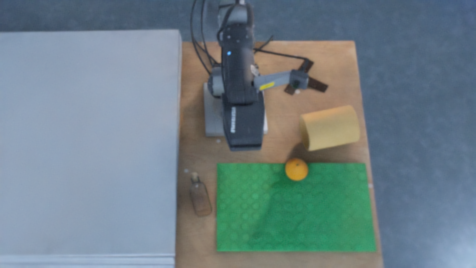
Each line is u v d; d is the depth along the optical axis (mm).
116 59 1951
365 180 1824
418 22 3081
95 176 1760
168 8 3155
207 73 2018
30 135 1827
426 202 2628
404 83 2913
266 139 1899
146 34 1995
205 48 1899
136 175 1759
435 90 2891
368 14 3111
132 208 1712
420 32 3052
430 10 3116
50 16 3146
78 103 1877
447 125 2802
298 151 1877
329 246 1731
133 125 1836
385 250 2533
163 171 1763
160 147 1800
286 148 1883
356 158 1862
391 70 2949
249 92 1564
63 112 1863
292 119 1930
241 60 1611
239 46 1631
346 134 1827
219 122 1909
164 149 1796
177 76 1920
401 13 3110
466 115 2825
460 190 2651
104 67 1937
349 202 1792
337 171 1839
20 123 1847
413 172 2695
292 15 3118
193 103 1965
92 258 1662
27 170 1773
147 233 1676
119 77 1918
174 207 1711
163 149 1797
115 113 1857
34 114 1861
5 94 1897
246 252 1731
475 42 3017
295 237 1745
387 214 2606
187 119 1938
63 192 1739
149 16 3133
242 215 1779
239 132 1520
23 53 1969
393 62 2971
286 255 1725
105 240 1669
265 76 1581
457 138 2770
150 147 1800
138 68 1933
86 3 3182
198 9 3148
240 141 1520
